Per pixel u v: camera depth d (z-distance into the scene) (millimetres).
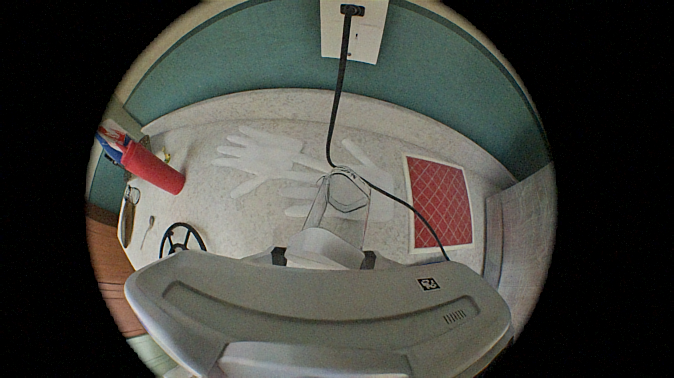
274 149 254
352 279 69
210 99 226
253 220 227
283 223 225
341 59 83
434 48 81
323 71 183
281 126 274
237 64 163
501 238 147
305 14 81
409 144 260
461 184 232
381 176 238
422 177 235
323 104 226
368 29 80
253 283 61
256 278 65
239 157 258
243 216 229
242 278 63
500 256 138
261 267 75
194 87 194
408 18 53
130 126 192
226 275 63
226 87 216
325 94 206
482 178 242
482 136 169
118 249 303
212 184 246
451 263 71
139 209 239
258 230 223
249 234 221
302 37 122
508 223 133
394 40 99
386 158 251
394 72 152
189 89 195
